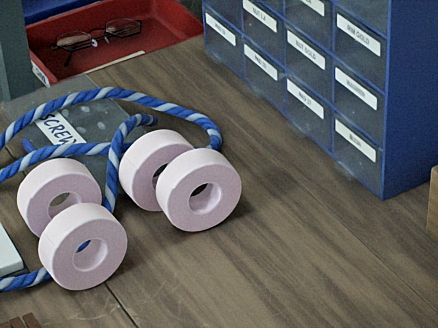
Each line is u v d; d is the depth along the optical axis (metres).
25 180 0.918
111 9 1.419
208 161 0.909
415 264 0.899
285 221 0.951
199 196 0.950
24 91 1.178
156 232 0.947
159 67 1.163
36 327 0.836
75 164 0.925
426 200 0.964
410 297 0.868
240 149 1.038
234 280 0.895
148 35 1.410
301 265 0.905
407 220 0.944
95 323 0.861
